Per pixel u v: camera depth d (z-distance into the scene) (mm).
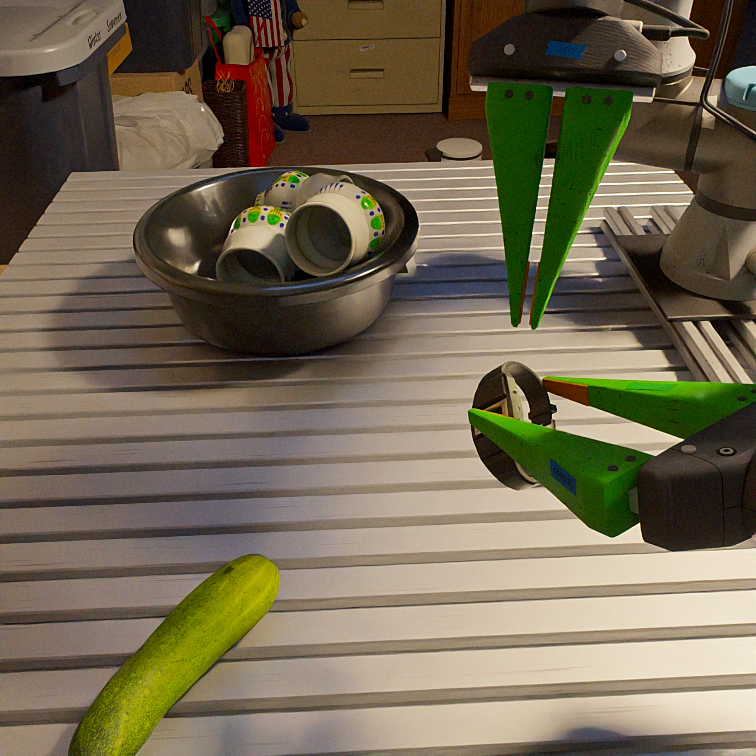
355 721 475
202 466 667
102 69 1532
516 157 415
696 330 761
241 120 3071
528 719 475
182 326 843
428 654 512
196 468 668
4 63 1215
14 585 561
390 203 847
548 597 559
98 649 518
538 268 420
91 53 1328
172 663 469
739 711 478
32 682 499
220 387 756
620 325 826
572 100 406
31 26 1385
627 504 320
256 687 494
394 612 539
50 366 777
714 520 302
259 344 756
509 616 535
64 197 1106
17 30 1361
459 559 586
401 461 660
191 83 2722
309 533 597
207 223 881
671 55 715
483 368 766
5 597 552
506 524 602
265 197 855
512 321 426
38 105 1300
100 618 549
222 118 3050
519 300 424
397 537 593
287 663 508
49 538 604
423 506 618
